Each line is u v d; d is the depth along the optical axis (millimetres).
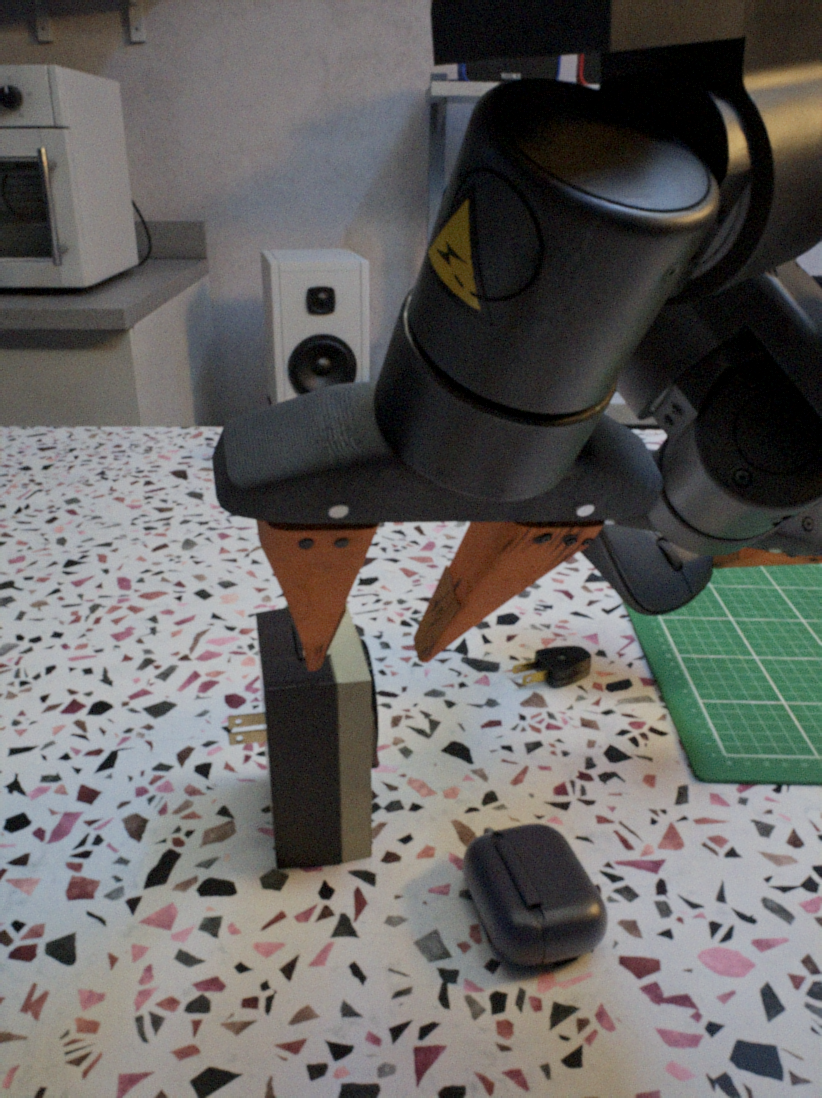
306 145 1631
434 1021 317
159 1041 308
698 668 534
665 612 487
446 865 388
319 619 295
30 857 388
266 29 1547
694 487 317
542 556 285
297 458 224
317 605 285
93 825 407
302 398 235
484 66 1397
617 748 466
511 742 469
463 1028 315
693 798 430
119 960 339
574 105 183
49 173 1130
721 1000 326
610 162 171
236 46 1557
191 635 568
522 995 327
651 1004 324
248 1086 293
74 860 387
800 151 193
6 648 550
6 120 1135
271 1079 296
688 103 188
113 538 707
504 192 166
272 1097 290
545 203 161
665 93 190
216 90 1587
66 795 426
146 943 347
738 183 188
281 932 353
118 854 390
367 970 337
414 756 458
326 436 226
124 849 393
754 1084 296
